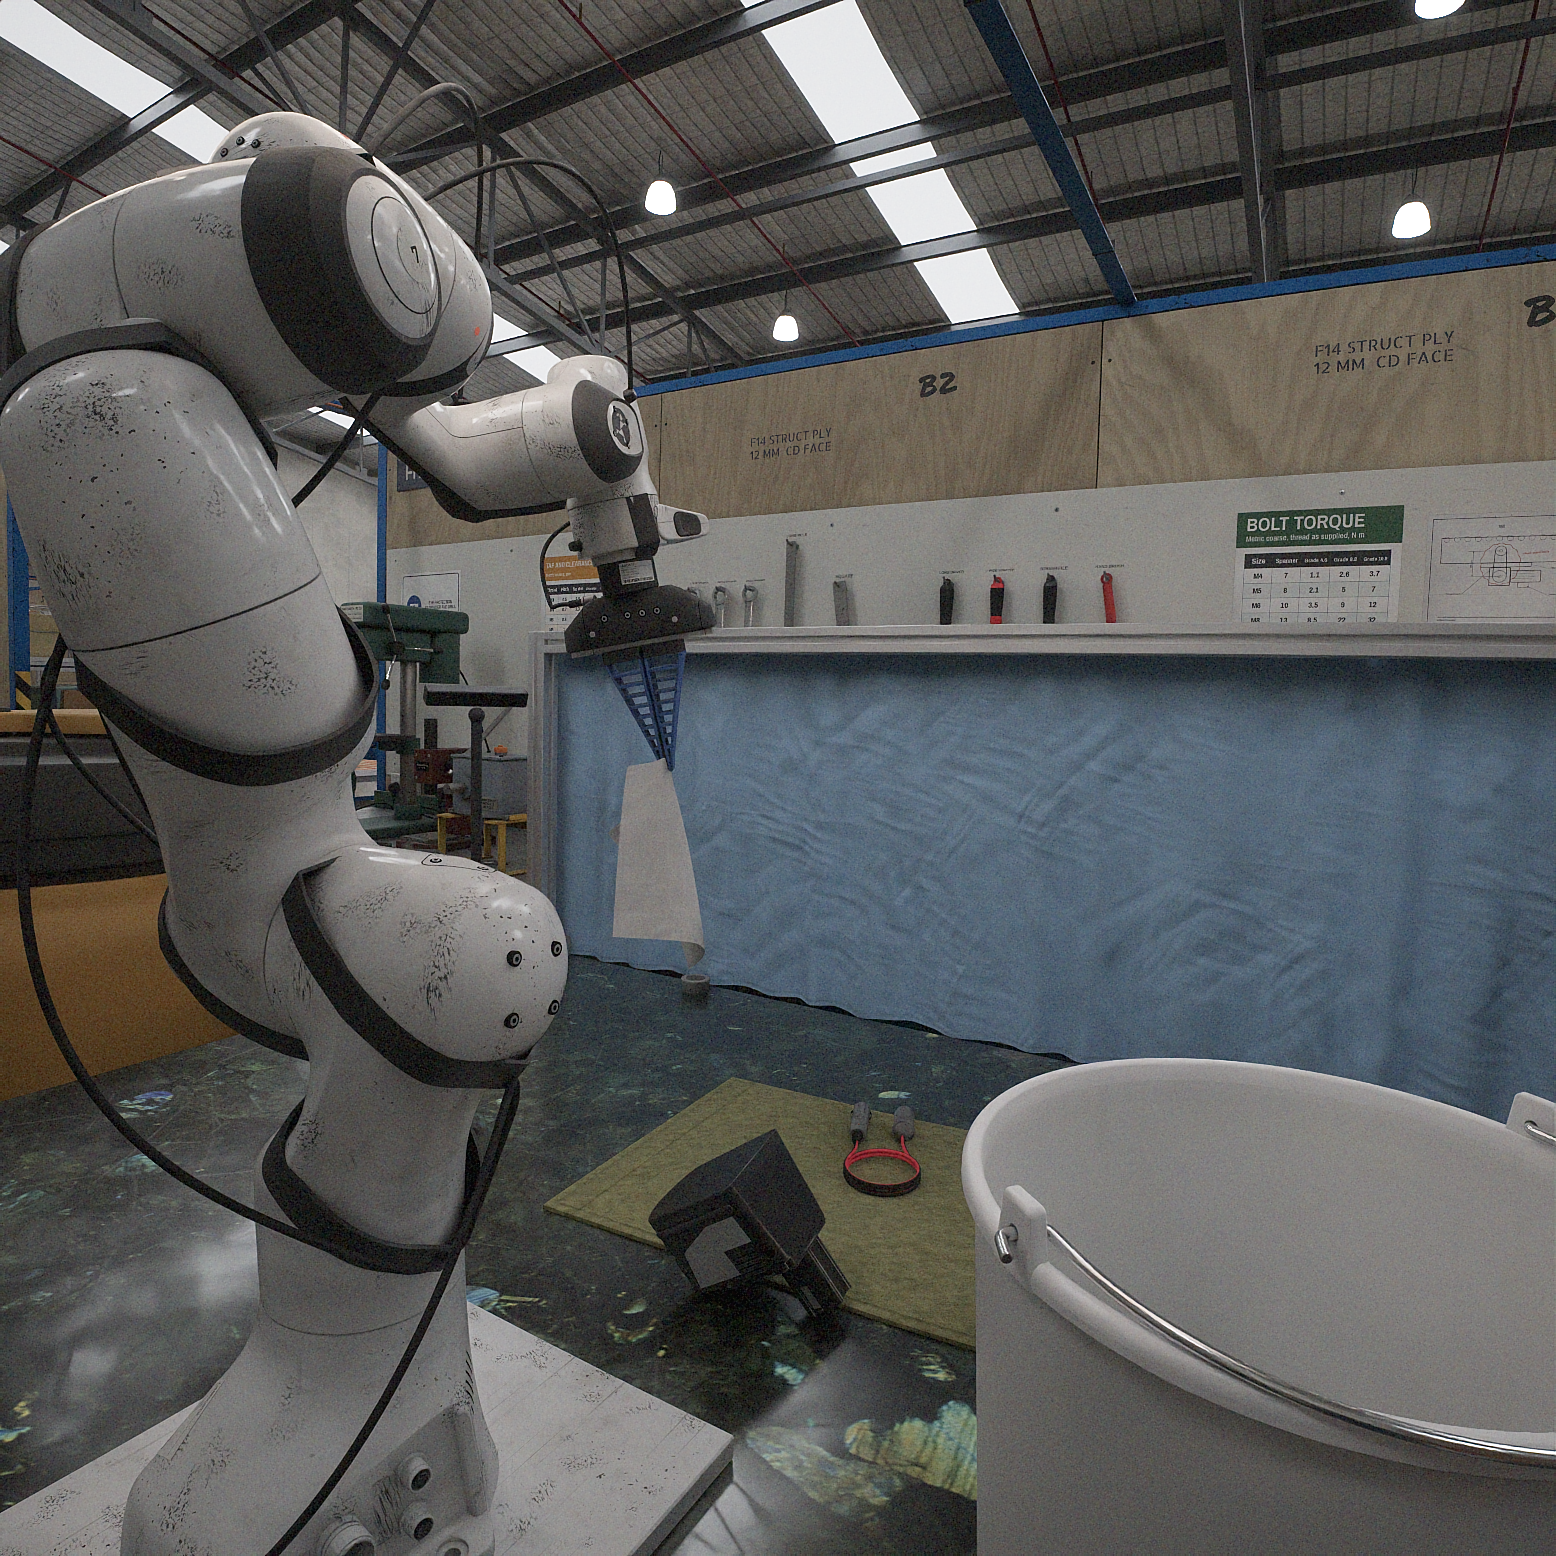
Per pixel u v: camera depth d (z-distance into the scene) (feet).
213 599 1.205
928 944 4.642
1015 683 4.322
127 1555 1.401
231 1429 1.474
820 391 7.690
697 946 3.205
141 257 1.211
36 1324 2.188
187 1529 1.367
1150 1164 1.789
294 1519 1.395
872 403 7.463
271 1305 1.543
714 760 5.165
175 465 1.152
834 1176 3.117
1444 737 3.495
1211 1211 1.786
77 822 4.857
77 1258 2.470
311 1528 1.408
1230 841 3.889
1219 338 6.160
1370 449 5.758
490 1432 1.889
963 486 7.126
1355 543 5.783
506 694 5.176
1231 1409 0.911
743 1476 1.872
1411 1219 1.609
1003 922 4.419
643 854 3.075
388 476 10.480
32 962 1.215
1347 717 3.646
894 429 7.382
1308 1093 1.725
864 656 4.703
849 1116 3.583
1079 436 6.668
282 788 1.336
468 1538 1.595
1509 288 5.320
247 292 1.217
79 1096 3.472
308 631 1.323
